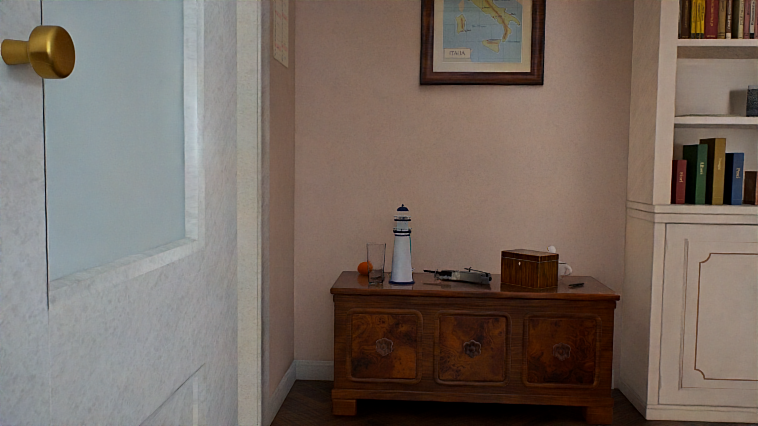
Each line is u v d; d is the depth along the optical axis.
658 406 2.653
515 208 2.992
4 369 0.430
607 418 2.589
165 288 0.705
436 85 2.973
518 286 2.682
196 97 0.811
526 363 2.595
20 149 0.444
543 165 2.971
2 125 0.424
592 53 2.925
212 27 0.851
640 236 2.769
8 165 0.431
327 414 2.668
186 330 0.772
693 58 2.885
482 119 2.972
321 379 3.087
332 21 2.979
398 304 2.612
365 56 2.982
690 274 2.614
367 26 2.972
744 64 2.880
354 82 2.993
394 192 3.017
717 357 2.631
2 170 0.425
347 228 3.041
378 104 2.994
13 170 0.436
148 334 0.662
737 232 2.592
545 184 2.977
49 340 0.483
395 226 3.028
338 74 2.994
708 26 2.604
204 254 0.833
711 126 2.773
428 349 2.618
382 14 2.964
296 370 3.090
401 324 2.614
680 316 2.628
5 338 0.431
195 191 0.818
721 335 2.624
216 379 0.893
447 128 2.984
